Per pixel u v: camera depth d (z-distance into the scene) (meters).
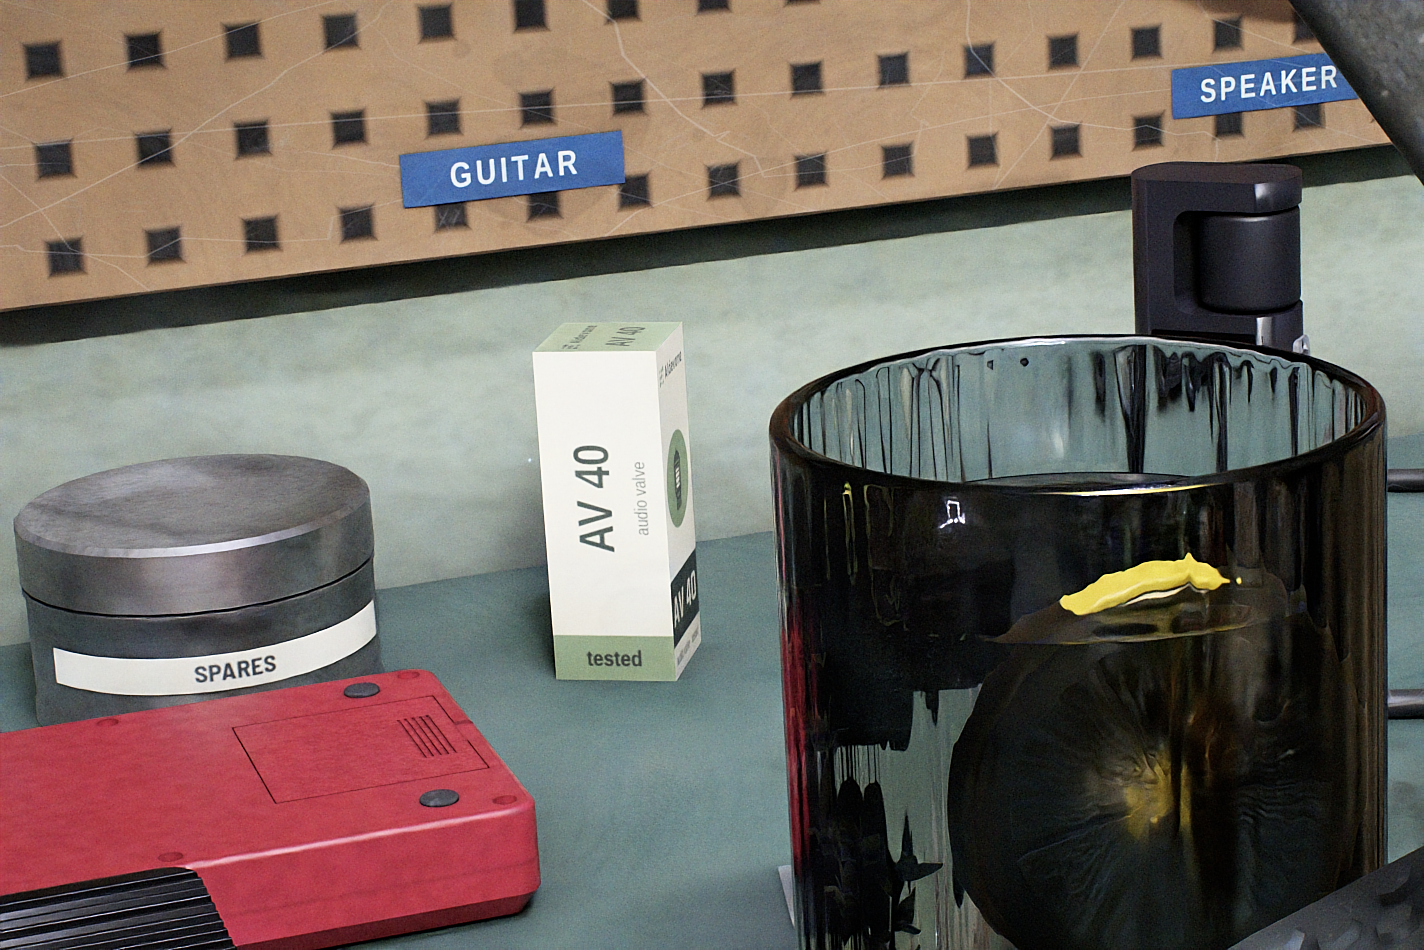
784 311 0.908
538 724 0.766
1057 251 0.930
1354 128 0.929
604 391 0.774
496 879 0.648
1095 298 0.938
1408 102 0.133
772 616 0.835
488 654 0.818
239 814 0.651
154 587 0.750
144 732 0.701
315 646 0.768
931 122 0.887
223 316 0.857
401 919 0.644
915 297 0.919
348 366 0.871
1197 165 0.822
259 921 0.634
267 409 0.867
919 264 0.917
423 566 0.891
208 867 0.628
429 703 0.709
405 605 0.861
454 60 0.840
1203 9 0.905
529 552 0.900
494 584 0.874
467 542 0.894
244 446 0.867
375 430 0.878
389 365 0.875
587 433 0.778
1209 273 0.809
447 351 0.879
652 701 0.777
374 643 0.793
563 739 0.755
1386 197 0.960
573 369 0.774
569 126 0.854
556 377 0.776
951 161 0.891
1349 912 0.199
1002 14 0.886
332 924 0.639
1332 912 0.200
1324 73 0.921
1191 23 0.905
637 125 0.860
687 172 0.868
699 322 0.900
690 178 0.868
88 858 0.633
